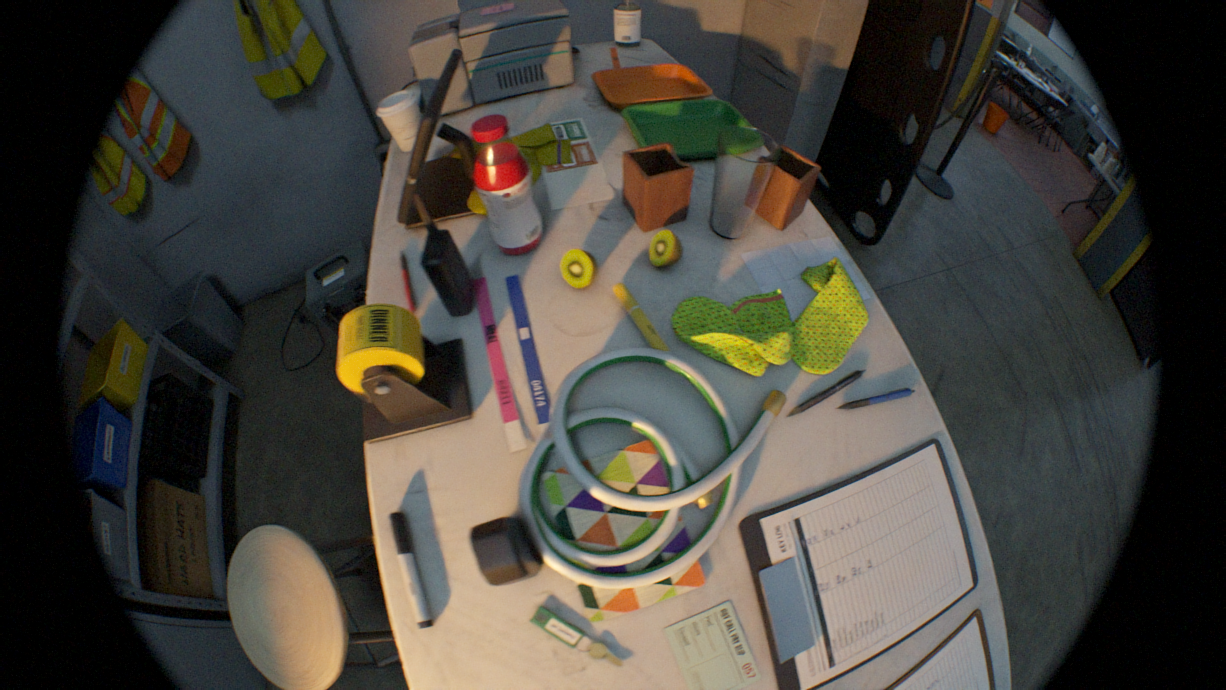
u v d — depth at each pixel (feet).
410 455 1.432
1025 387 3.895
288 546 1.574
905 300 4.632
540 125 2.433
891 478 1.311
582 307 1.729
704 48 3.968
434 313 1.739
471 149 1.941
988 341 4.290
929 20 2.099
